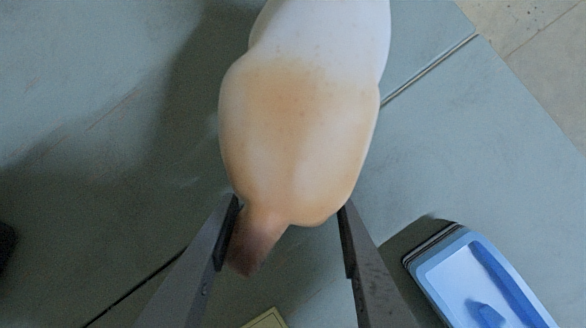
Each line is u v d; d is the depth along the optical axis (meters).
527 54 0.925
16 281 0.201
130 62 0.202
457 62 0.189
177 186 0.197
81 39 0.205
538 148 0.184
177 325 0.065
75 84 0.204
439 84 0.190
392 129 0.190
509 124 0.186
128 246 0.197
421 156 0.188
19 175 0.204
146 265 0.196
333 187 0.075
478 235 0.159
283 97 0.066
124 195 0.199
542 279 0.181
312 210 0.078
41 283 0.200
